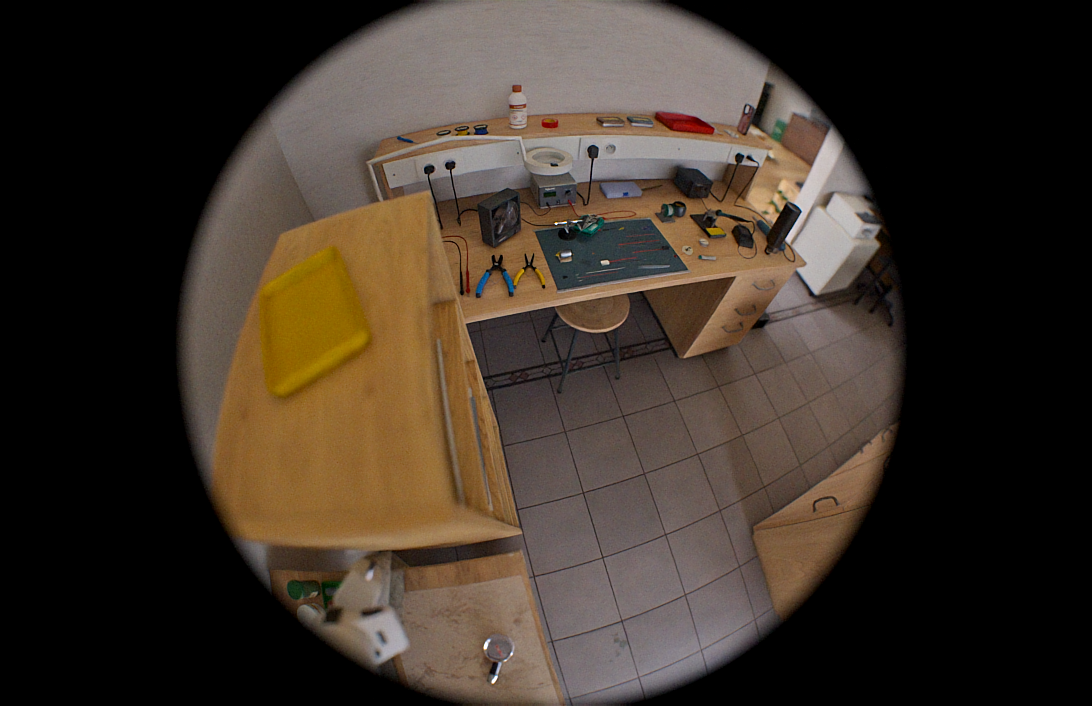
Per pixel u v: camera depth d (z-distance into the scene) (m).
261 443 0.245
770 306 1.955
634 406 1.556
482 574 0.540
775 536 0.986
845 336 1.827
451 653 0.440
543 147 0.959
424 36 0.691
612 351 1.565
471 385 0.863
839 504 0.714
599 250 1.068
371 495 0.231
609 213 1.202
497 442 1.353
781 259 1.105
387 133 0.943
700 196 1.306
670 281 0.998
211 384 0.489
